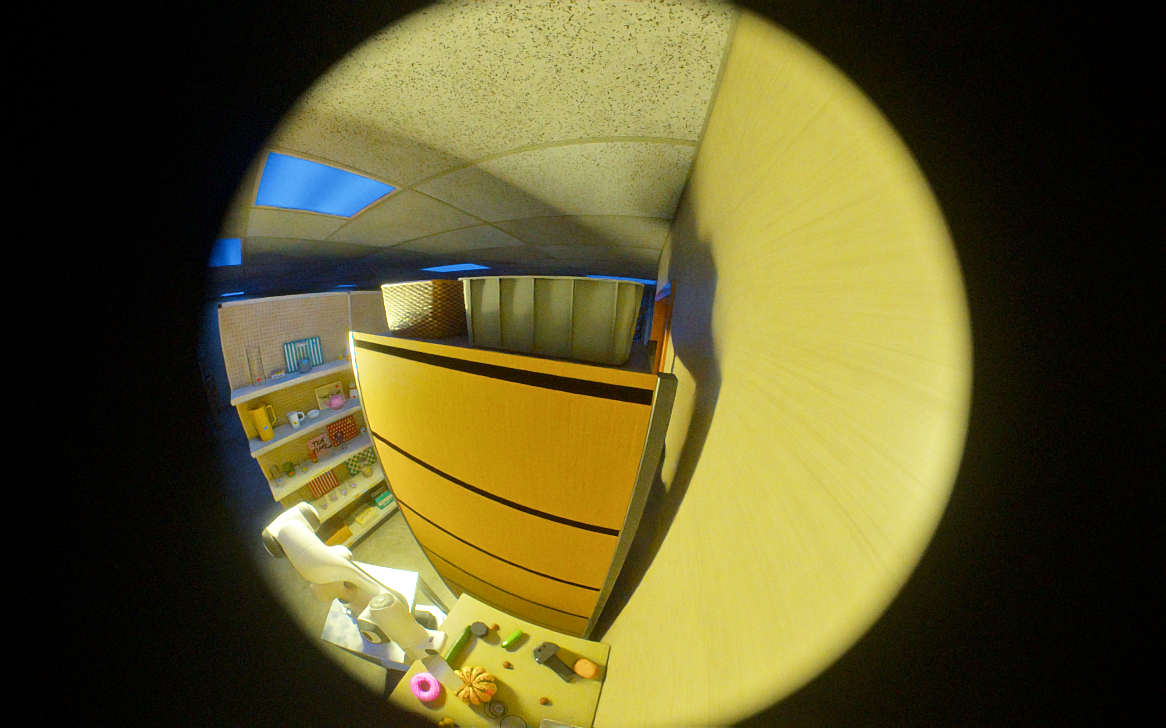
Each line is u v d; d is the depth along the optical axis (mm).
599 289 399
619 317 405
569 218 1135
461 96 260
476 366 398
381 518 1310
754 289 224
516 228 1327
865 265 67
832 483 79
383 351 472
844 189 67
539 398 379
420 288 512
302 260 1105
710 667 82
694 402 439
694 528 274
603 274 3292
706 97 242
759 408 193
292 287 2389
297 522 229
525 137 452
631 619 390
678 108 297
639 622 325
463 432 448
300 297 811
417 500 616
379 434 579
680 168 540
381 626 186
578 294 410
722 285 337
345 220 723
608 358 434
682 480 405
